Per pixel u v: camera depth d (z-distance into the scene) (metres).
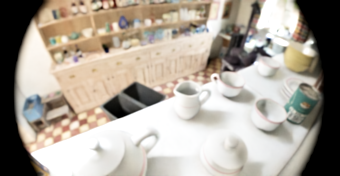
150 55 2.507
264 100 0.373
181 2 2.302
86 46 2.127
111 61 2.191
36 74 1.939
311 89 0.336
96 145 0.187
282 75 0.574
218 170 0.242
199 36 2.783
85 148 0.203
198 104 0.359
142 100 1.880
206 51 3.197
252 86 0.510
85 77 2.115
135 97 1.831
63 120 2.286
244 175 0.277
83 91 2.245
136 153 0.230
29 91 2.002
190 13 2.620
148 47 2.352
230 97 0.464
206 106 0.432
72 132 2.112
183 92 0.401
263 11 2.726
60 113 2.127
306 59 0.512
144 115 0.403
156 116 0.401
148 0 2.023
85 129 2.168
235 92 0.424
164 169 0.291
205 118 0.396
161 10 2.407
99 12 1.781
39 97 2.091
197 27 2.899
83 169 0.183
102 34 2.017
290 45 0.557
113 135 0.228
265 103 0.378
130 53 2.280
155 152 0.320
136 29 2.234
